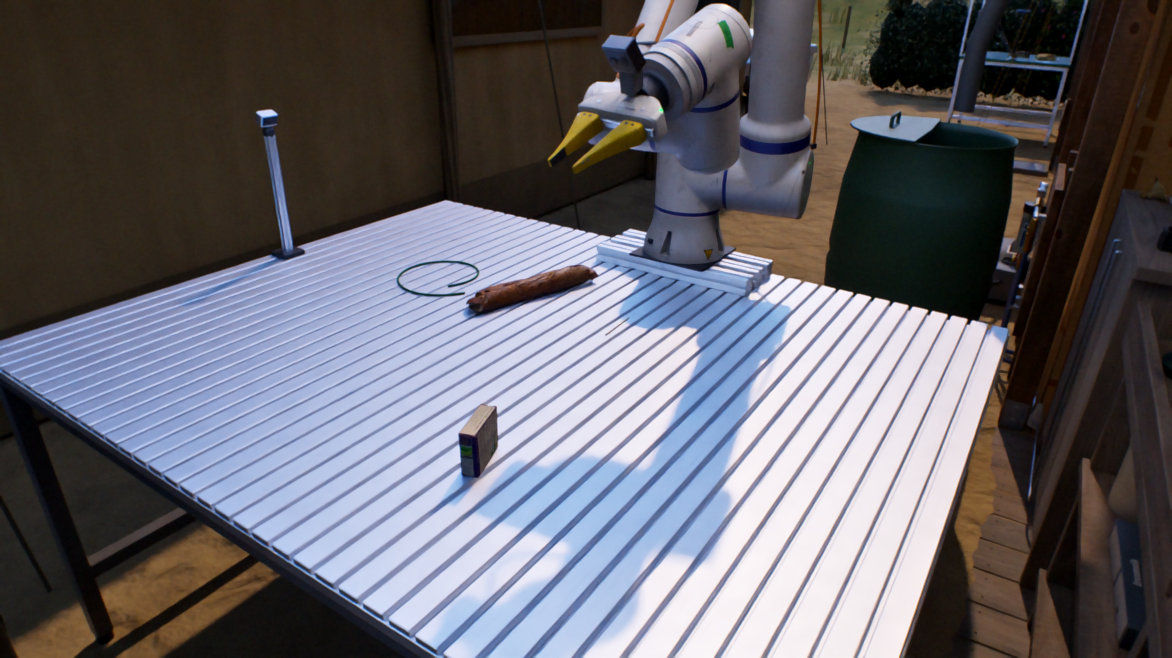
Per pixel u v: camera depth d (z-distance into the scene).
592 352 1.435
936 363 1.417
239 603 1.839
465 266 1.828
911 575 0.902
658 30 1.174
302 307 1.581
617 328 1.524
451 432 1.163
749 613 0.859
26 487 2.218
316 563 0.898
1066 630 1.611
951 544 2.098
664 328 1.529
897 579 0.896
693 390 1.301
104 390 1.250
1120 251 1.808
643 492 1.056
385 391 1.282
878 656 0.791
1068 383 2.146
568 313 1.586
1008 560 2.037
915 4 10.498
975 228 2.021
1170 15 1.997
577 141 0.960
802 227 4.807
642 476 1.073
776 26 1.423
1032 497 2.294
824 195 5.562
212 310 1.558
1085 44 6.246
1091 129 2.205
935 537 0.966
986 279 2.139
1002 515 2.213
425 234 2.043
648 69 0.987
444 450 1.122
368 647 1.731
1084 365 1.917
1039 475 2.113
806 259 4.252
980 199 1.992
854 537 0.963
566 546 0.936
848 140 7.569
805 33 1.437
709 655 0.789
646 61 0.980
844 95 10.728
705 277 1.740
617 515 0.998
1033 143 7.770
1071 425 1.842
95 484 2.243
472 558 0.913
